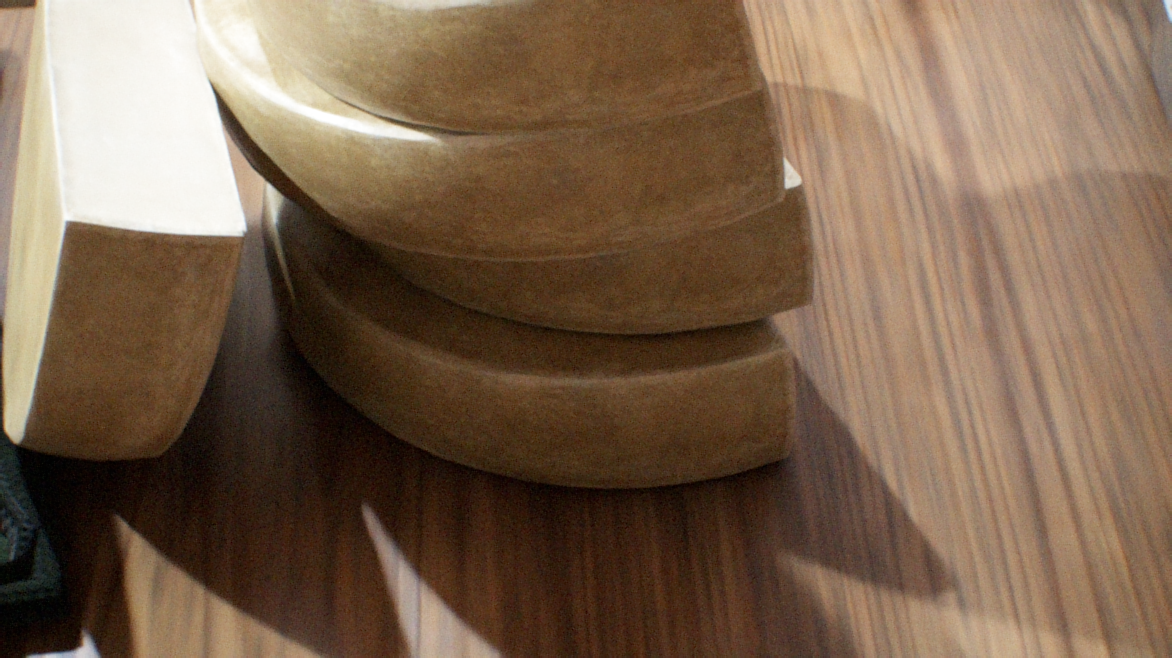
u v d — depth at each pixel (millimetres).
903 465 437
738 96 365
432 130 379
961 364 457
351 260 441
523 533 425
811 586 414
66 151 376
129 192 367
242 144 416
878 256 482
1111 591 412
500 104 365
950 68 532
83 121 389
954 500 430
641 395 415
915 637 405
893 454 439
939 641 404
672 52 355
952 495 431
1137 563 417
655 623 409
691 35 354
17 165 510
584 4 350
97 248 357
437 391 424
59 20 429
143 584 417
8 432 414
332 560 421
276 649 405
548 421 419
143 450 400
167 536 426
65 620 410
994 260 481
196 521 428
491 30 355
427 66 364
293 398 453
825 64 534
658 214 384
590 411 417
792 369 420
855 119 518
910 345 462
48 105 399
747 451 428
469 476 436
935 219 491
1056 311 469
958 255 482
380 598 414
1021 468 436
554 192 379
